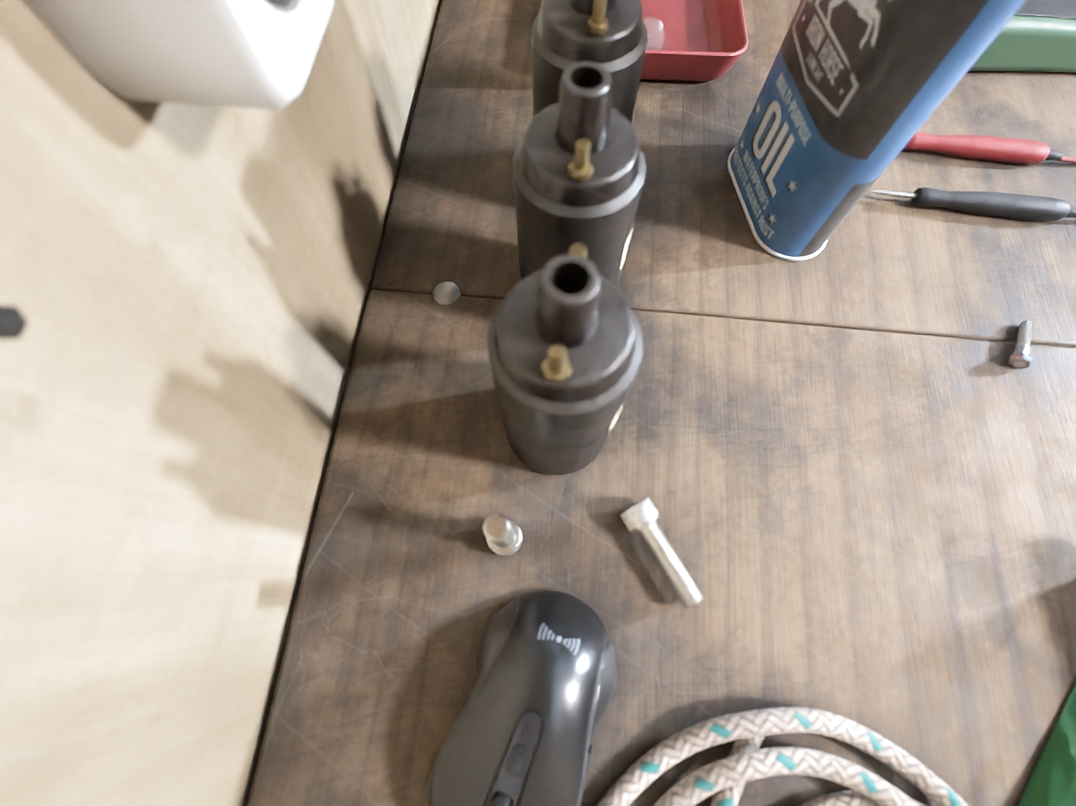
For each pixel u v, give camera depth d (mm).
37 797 130
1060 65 373
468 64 384
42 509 126
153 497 161
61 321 127
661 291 314
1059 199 325
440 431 283
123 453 148
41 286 121
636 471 275
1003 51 364
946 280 318
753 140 313
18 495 120
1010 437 282
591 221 207
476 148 355
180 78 127
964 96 375
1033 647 245
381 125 321
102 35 118
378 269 319
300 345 245
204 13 111
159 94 134
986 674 241
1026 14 347
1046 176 348
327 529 264
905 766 219
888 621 249
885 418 286
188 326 170
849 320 308
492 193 341
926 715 235
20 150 114
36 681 128
